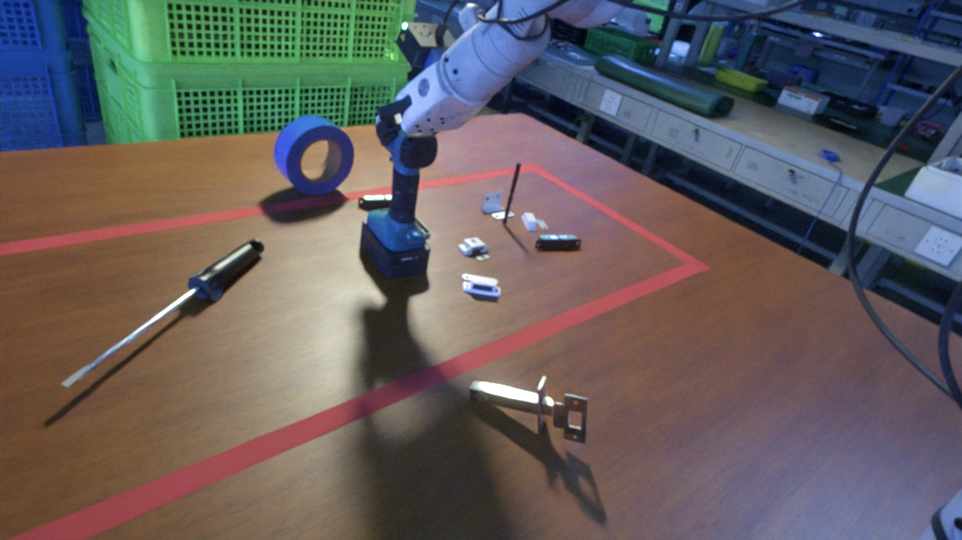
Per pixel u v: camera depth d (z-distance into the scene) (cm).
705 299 99.3
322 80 146.0
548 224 112.5
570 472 62.5
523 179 129.4
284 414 61.8
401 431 62.8
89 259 77.6
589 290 94.7
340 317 77.1
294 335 72.5
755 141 196.4
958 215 164.0
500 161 136.0
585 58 263.4
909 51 207.2
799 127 225.4
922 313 278.2
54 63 141.9
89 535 47.9
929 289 302.8
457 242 99.9
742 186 386.9
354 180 112.8
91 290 72.6
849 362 91.2
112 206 89.2
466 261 95.2
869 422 79.5
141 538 48.5
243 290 78.1
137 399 60.0
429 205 109.8
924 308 283.1
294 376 66.7
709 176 391.9
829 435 75.7
